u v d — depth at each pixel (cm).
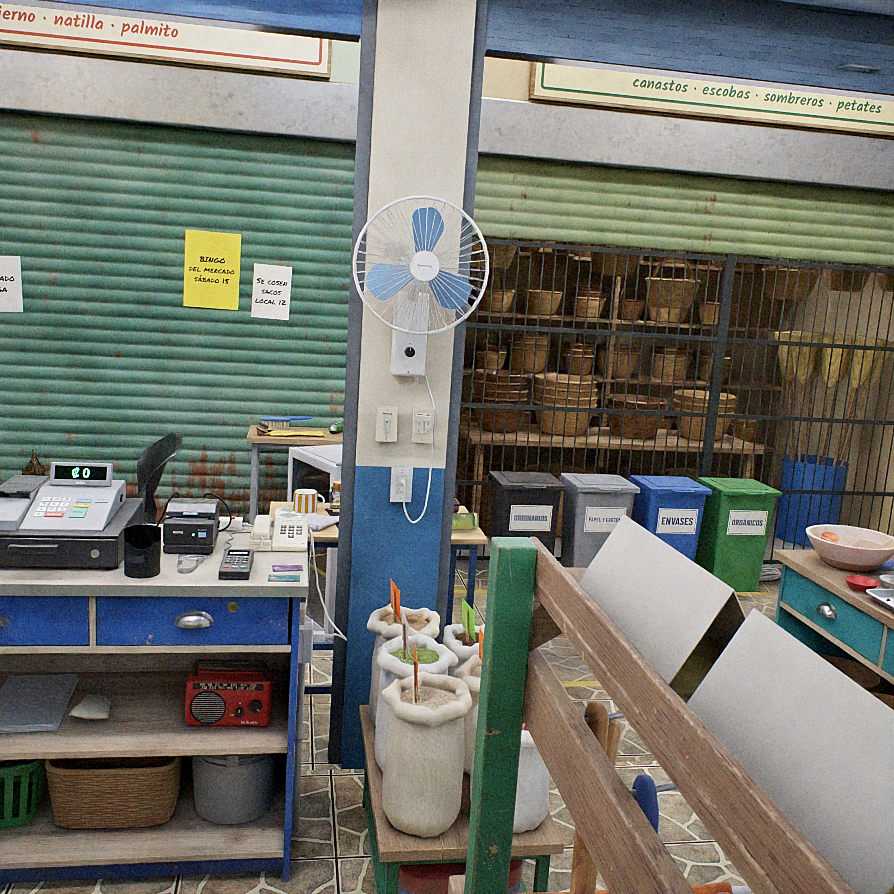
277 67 471.0
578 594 73.9
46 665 283.1
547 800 229.0
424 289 287.2
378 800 237.6
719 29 291.5
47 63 456.2
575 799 72.8
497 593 86.4
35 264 481.7
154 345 500.7
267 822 264.4
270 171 492.1
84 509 245.5
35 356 490.5
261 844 254.1
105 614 231.2
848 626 279.6
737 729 54.1
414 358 285.7
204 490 518.9
